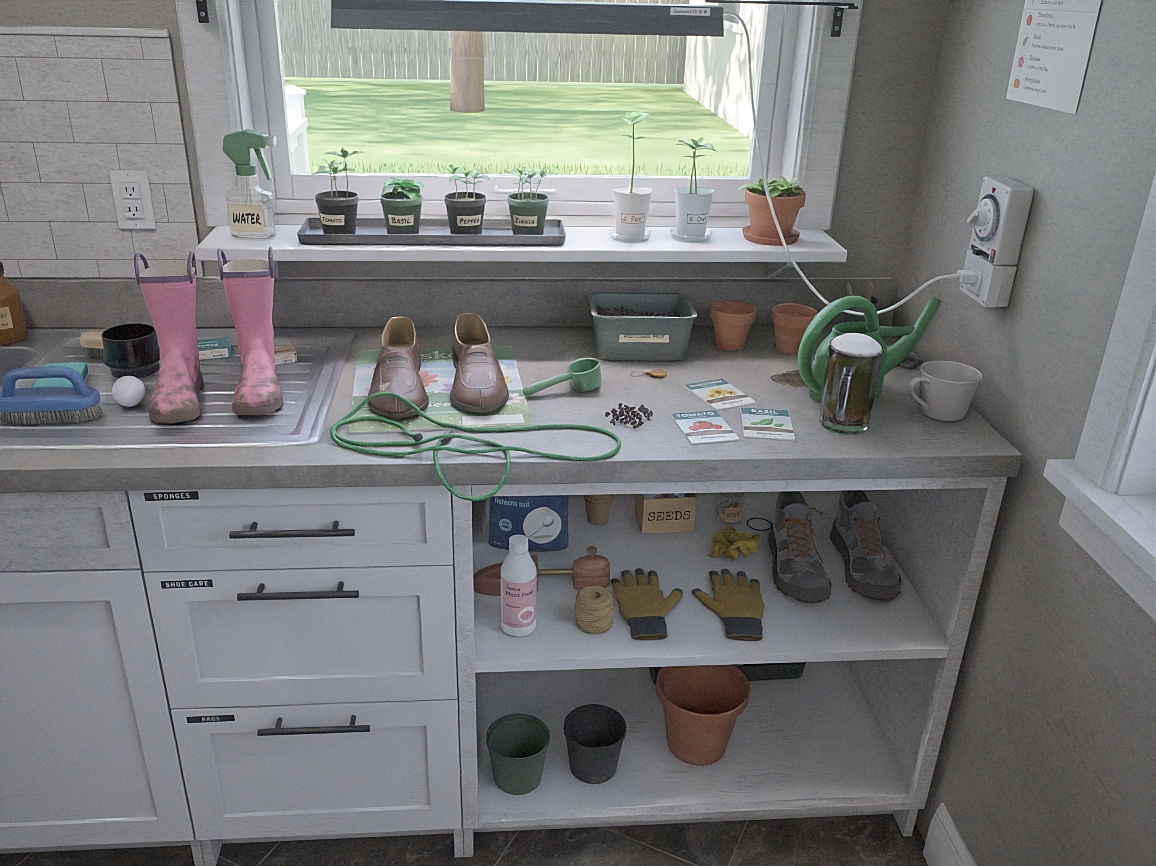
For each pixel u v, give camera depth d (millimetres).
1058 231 1518
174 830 1834
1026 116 1605
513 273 2036
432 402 1704
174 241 1943
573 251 1845
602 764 1949
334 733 1773
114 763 1763
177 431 1596
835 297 2094
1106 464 1383
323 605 1650
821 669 2316
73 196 1891
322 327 2034
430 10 1690
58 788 1778
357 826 1866
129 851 1946
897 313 2121
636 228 1892
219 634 1659
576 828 2025
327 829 1864
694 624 1835
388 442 1558
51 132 1837
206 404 1692
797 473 1571
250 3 1854
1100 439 1397
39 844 1823
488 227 1952
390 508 1578
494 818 1895
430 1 1684
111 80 1806
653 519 2104
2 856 1928
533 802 1933
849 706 2204
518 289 2031
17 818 1802
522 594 1745
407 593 1643
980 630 1776
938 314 1927
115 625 1635
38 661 1654
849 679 2287
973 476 1600
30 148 1846
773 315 1954
